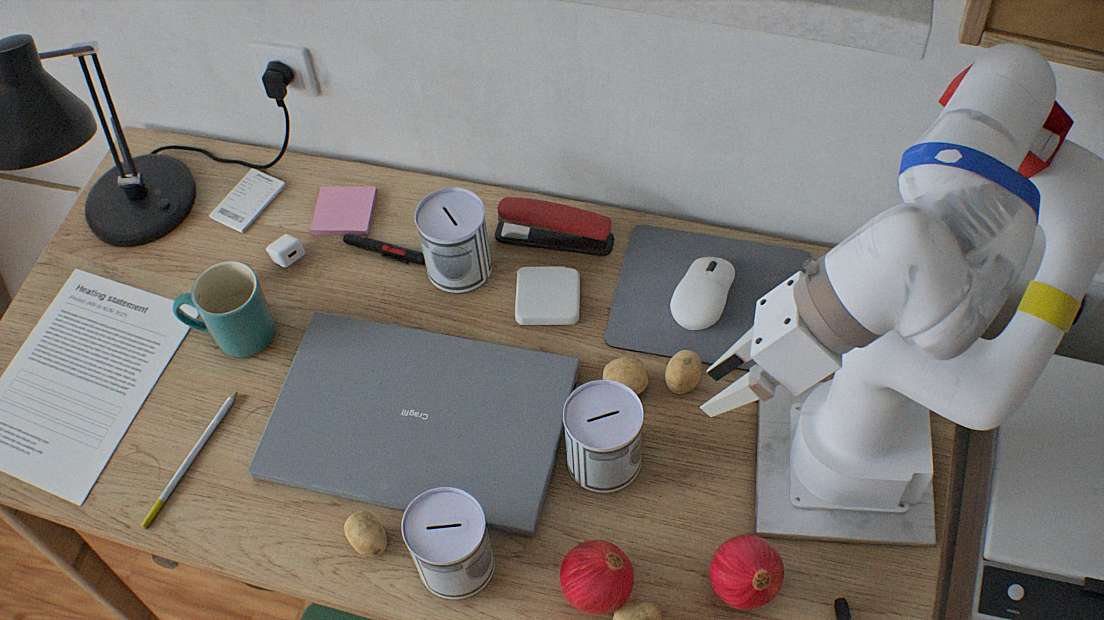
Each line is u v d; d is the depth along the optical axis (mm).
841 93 1200
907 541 1149
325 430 1248
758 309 902
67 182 1796
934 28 1089
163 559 1254
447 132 1437
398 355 1302
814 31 893
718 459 1230
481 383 1275
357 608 1149
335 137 1508
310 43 1364
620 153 1382
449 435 1238
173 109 1551
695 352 1307
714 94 1256
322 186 1477
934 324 799
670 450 1240
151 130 1574
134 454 1265
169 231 1456
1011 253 821
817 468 1139
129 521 1215
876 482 1118
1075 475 1197
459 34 1286
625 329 1331
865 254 800
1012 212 827
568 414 1155
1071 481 1193
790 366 855
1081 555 1141
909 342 827
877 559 1151
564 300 1343
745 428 1251
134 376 1326
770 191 1363
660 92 1277
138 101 1557
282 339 1350
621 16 1198
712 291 1311
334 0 1291
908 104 1184
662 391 1284
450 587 1119
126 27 1426
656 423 1260
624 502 1206
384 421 1251
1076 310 934
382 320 1359
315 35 1349
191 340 1355
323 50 1369
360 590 1160
